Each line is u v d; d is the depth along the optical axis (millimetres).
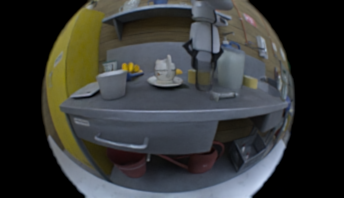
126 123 268
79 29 323
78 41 388
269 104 245
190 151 302
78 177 98
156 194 142
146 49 722
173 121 249
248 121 958
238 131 1003
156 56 742
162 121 249
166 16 627
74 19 179
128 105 267
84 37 442
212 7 209
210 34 283
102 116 250
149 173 726
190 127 269
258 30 543
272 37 469
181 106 260
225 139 1036
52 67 293
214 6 186
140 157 814
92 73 686
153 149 300
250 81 439
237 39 663
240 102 273
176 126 268
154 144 292
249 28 576
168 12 542
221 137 1022
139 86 434
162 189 574
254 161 577
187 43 310
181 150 300
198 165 657
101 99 308
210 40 295
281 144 124
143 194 138
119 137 288
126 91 377
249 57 696
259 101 276
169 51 728
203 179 636
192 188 565
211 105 261
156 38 707
